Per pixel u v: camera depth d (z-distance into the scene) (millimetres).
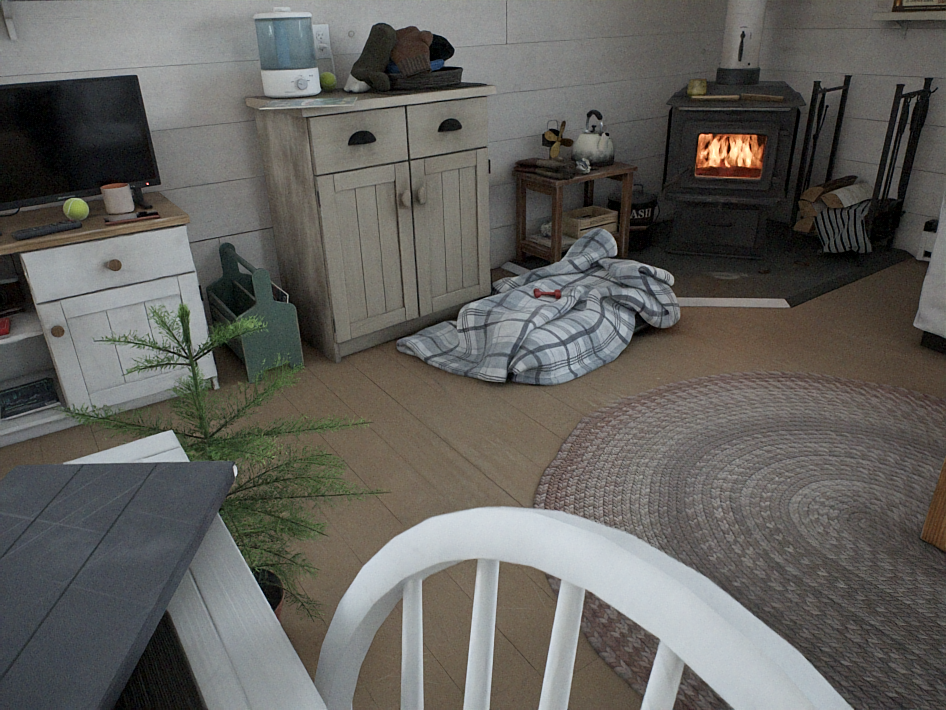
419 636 449
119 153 2127
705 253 3365
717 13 3613
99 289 2024
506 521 360
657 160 3738
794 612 1402
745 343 2538
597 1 3166
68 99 1998
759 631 269
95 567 465
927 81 3012
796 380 2262
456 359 2474
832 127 3485
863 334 2574
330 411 2196
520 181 3187
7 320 2016
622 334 2479
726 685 262
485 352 2407
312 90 2335
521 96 3113
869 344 2497
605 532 324
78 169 2069
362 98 2241
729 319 2735
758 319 2727
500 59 2988
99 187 2121
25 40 2066
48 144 2001
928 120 3125
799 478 1796
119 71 2225
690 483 1791
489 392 2273
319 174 2202
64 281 1966
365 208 2352
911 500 1703
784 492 1749
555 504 1736
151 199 2284
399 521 1709
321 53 2553
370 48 2375
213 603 487
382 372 2425
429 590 1500
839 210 3151
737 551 1564
